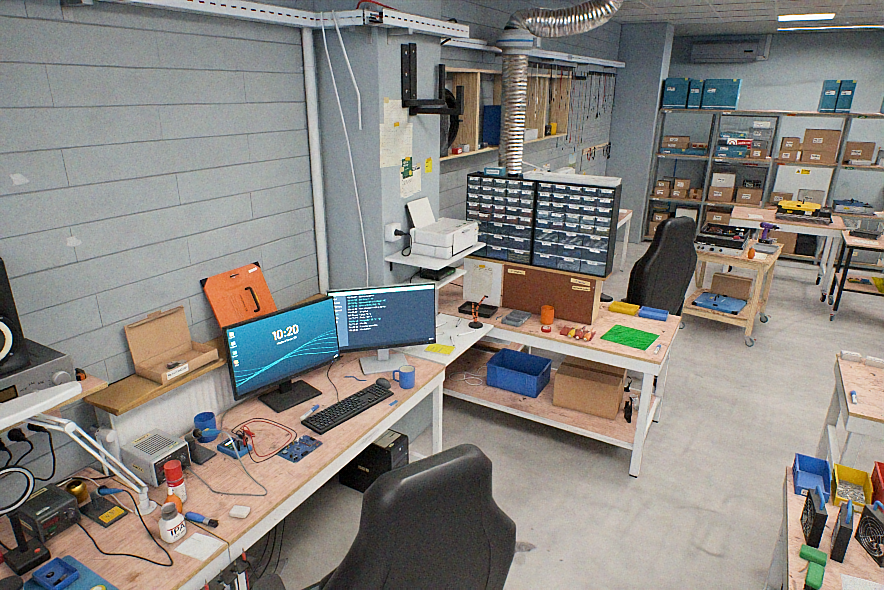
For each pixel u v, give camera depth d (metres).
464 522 1.371
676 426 3.838
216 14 2.213
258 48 2.494
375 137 2.773
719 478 3.328
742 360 4.790
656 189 8.186
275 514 1.982
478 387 3.907
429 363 2.984
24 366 1.642
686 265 3.998
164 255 2.273
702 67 9.242
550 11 3.934
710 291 5.646
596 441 3.664
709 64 9.181
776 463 3.468
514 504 3.100
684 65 9.360
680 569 2.692
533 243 3.519
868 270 7.258
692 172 9.774
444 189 4.185
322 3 2.699
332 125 2.881
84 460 2.134
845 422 2.594
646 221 8.390
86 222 1.988
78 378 1.839
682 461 3.476
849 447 2.595
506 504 3.099
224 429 2.390
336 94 2.715
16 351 1.617
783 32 8.466
